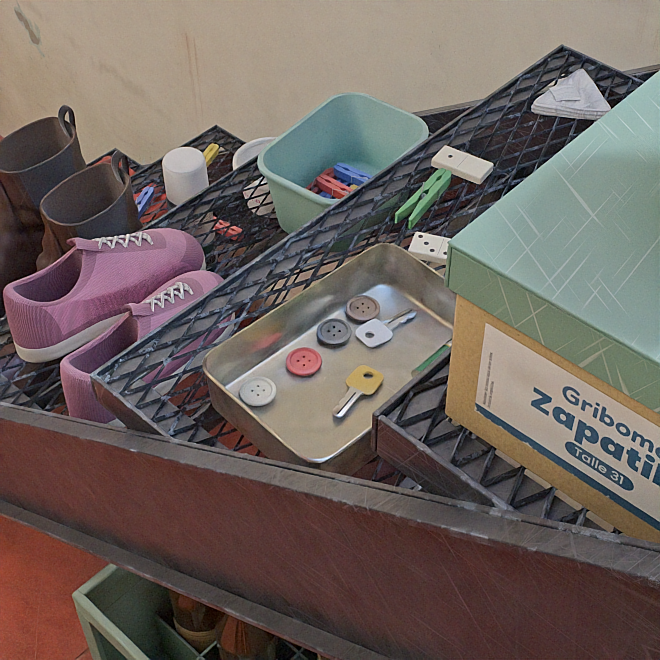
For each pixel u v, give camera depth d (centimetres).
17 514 116.4
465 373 52.2
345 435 77.6
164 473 80.4
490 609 56.8
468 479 52.8
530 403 49.9
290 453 72.5
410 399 56.7
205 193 124.2
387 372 81.4
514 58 122.6
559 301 44.6
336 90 147.4
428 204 93.5
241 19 153.6
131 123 191.5
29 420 93.7
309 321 83.9
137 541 94.5
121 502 91.6
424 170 97.7
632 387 44.2
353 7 136.4
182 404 103.7
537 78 107.2
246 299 87.0
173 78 174.1
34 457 103.0
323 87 149.0
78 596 140.2
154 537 90.5
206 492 76.5
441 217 138.2
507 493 52.8
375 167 125.7
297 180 121.4
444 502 54.3
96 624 139.4
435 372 57.9
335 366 81.9
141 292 108.3
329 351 82.9
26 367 125.2
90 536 104.1
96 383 81.7
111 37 180.6
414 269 84.4
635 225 47.6
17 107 220.5
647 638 48.2
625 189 49.2
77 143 131.4
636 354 43.0
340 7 138.0
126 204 125.1
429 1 126.9
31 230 133.0
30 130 133.2
